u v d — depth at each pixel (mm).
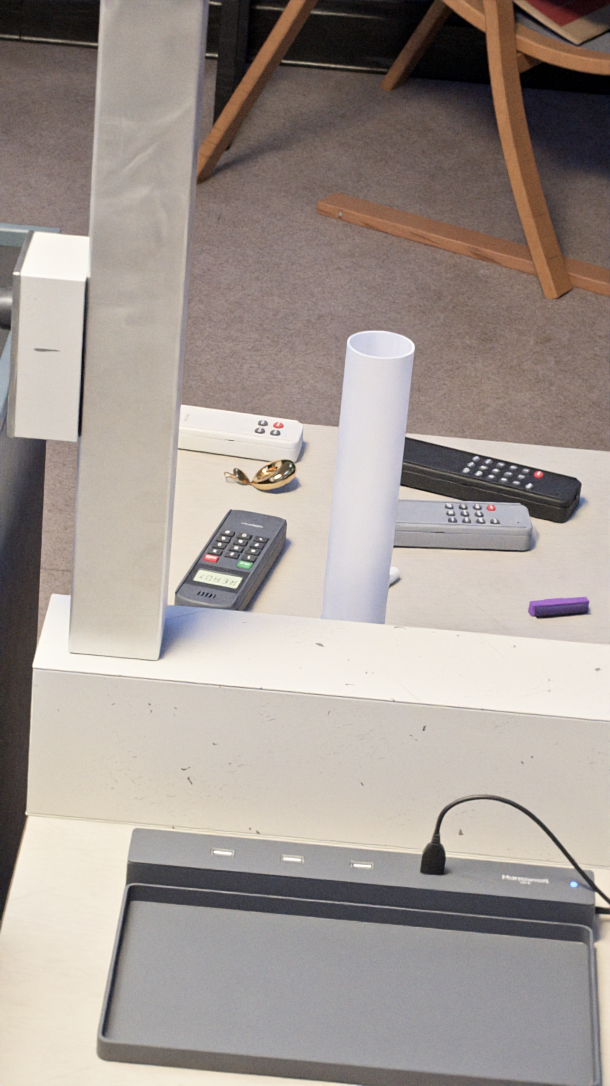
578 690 2086
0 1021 1914
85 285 2015
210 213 5066
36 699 2072
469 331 4730
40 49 5695
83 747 2088
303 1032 1924
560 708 2063
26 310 1952
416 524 2488
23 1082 1864
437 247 5009
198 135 1943
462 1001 1964
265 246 4962
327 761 2083
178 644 2099
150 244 1931
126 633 2067
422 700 2059
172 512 2070
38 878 2052
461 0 4819
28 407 1984
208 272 4853
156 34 1866
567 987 1986
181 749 2084
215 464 2603
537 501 2552
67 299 1947
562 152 5433
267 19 5677
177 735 2079
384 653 2109
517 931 2028
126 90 1884
